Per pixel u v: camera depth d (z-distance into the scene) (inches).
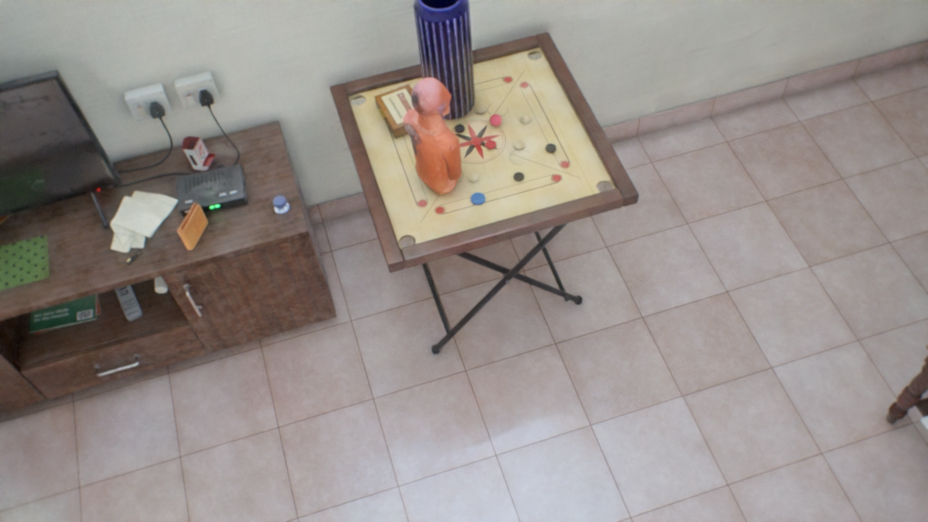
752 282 117.24
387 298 118.34
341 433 107.63
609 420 107.05
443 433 107.05
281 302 107.49
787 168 127.91
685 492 101.63
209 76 99.02
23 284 95.72
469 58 95.70
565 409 108.12
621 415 107.35
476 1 103.25
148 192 102.30
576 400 108.73
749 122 133.25
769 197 125.09
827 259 118.76
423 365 112.40
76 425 109.80
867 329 112.51
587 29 112.31
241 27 96.20
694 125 133.40
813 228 121.73
